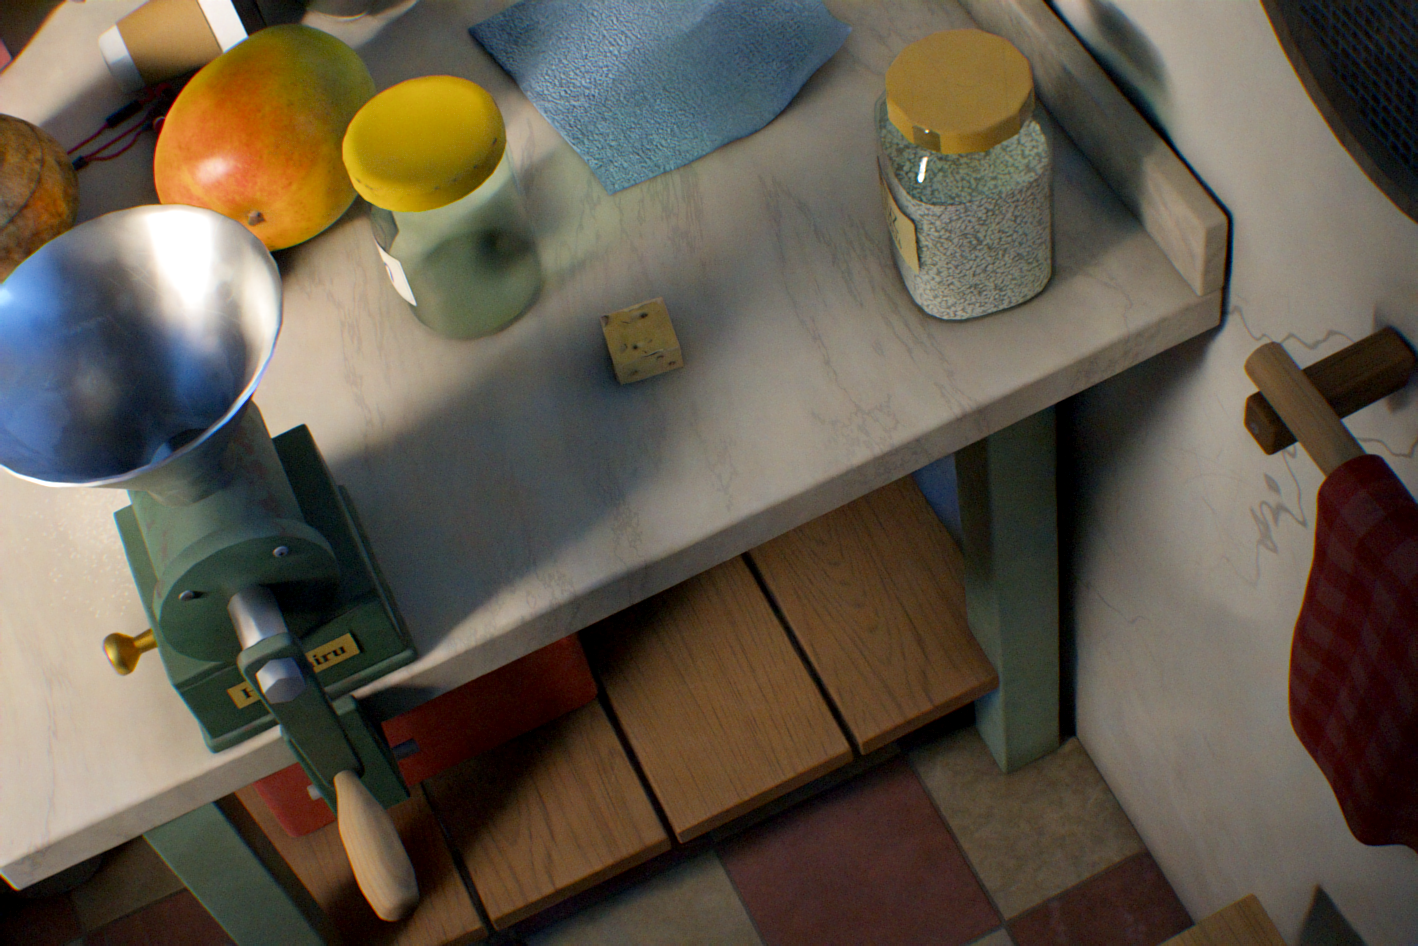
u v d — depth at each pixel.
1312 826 1.442
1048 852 1.915
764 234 1.255
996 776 1.967
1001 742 1.914
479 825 1.797
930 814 1.955
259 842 1.548
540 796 1.805
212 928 1.992
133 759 1.114
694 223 1.267
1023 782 1.959
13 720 1.139
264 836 1.589
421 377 1.232
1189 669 1.564
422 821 1.807
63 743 1.126
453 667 1.133
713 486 1.159
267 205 1.236
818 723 1.806
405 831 1.804
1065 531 1.723
